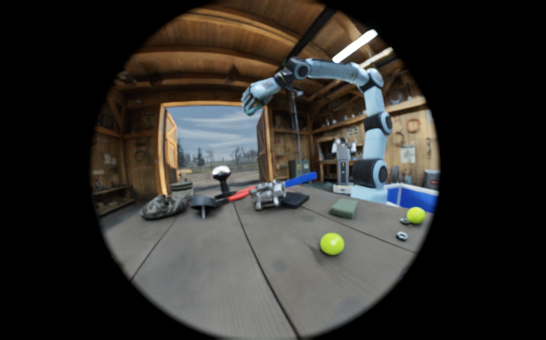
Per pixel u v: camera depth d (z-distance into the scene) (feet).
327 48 5.354
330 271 0.242
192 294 0.179
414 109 4.040
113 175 5.407
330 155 12.451
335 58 5.504
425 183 3.474
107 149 4.796
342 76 1.070
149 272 0.203
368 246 0.285
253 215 0.733
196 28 3.449
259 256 0.357
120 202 5.450
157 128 7.735
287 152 14.244
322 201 0.849
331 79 8.988
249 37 4.814
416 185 4.543
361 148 8.981
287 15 3.345
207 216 0.715
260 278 0.257
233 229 0.559
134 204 6.593
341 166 7.173
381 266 0.188
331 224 0.505
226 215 0.741
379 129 1.040
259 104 1.249
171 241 0.396
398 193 1.734
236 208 0.872
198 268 0.277
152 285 0.165
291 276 0.255
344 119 10.006
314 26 3.311
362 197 1.123
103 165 4.396
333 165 12.584
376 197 0.965
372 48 4.171
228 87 10.339
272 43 5.406
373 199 0.987
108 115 4.407
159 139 8.034
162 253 0.306
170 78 6.252
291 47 5.715
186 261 0.298
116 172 5.730
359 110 8.398
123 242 0.287
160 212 0.592
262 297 0.193
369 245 0.288
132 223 0.467
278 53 6.368
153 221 0.551
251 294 0.203
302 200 0.841
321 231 0.465
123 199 5.675
